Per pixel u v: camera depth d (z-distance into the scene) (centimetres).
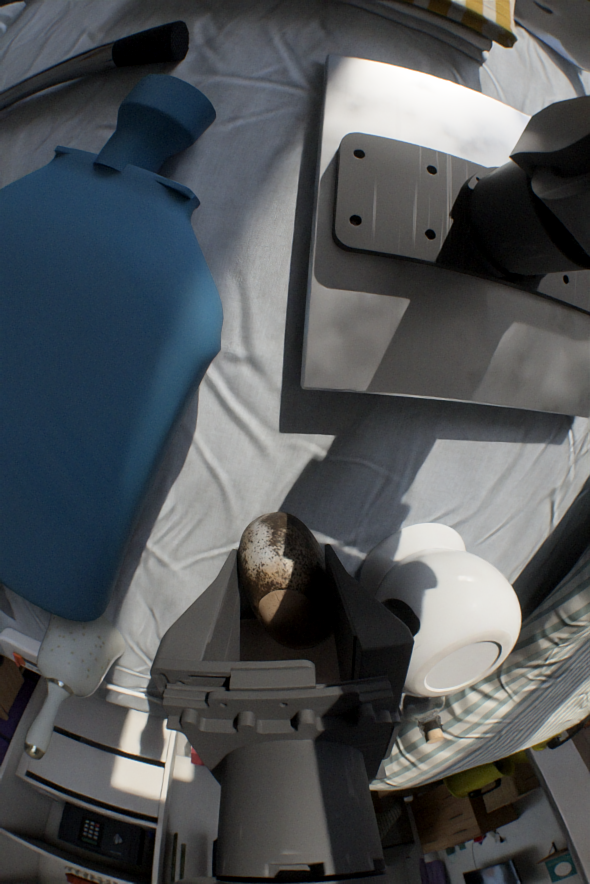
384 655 11.0
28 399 12.8
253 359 18.6
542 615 20.8
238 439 20.1
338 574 15.4
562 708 30.2
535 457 22.2
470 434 21.1
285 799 6.6
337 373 17.8
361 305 16.7
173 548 22.4
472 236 14.0
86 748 76.1
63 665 18.7
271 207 15.7
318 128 14.0
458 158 13.1
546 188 6.5
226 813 6.5
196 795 104.1
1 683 44.9
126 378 13.3
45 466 14.0
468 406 20.5
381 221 14.4
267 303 17.6
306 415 20.0
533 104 12.5
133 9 7.2
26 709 71.5
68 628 21.6
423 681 15.4
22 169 12.1
